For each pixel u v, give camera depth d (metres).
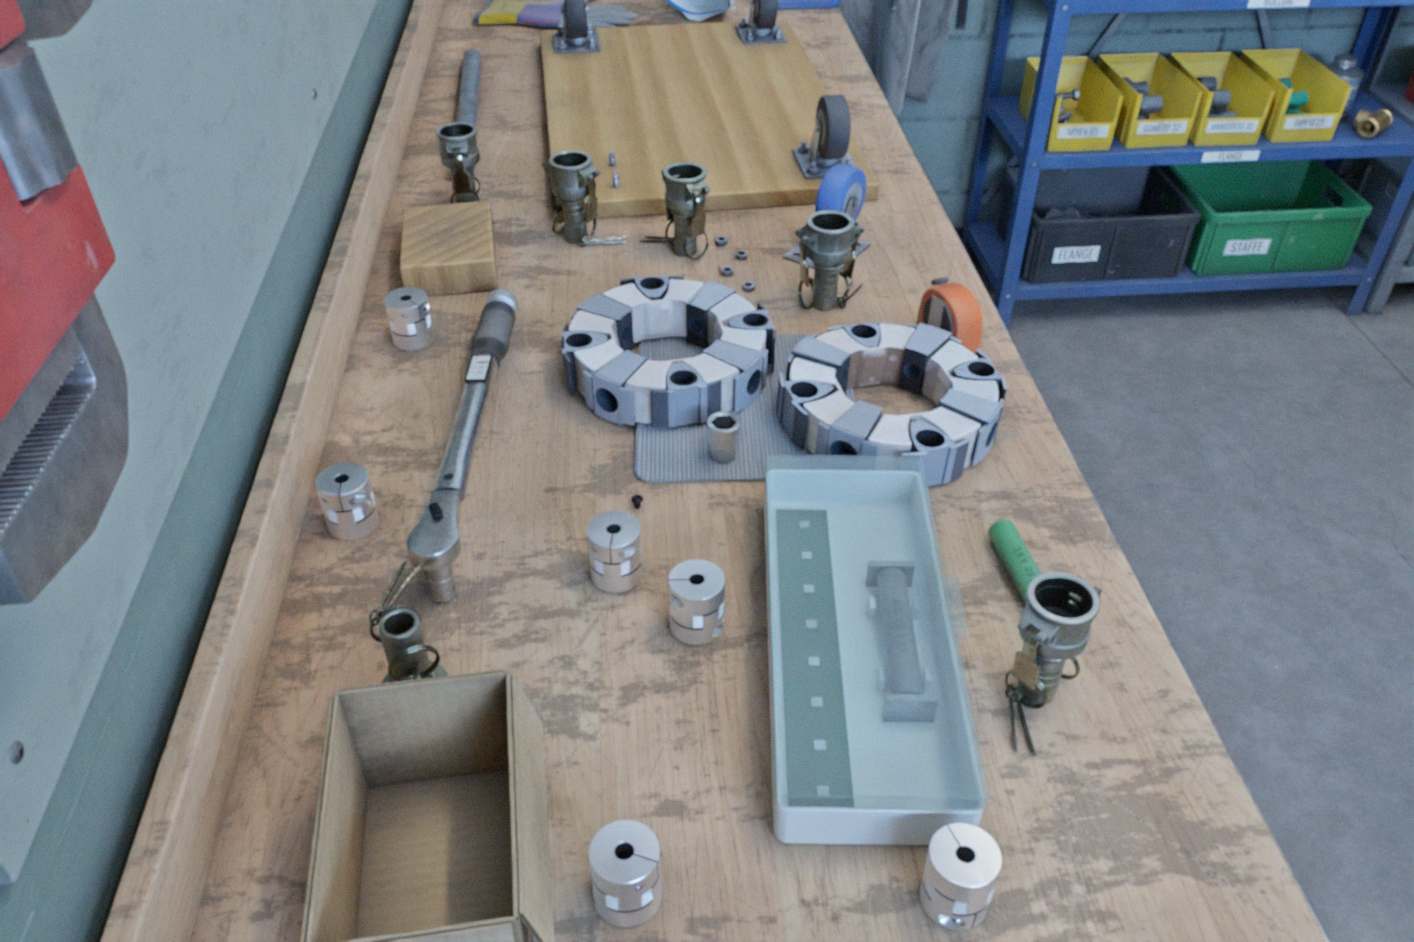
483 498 0.991
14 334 0.381
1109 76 2.624
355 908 0.686
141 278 0.658
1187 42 2.774
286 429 0.951
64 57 0.580
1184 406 2.599
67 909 0.607
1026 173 2.561
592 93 1.620
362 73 1.448
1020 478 1.014
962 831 0.686
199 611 0.812
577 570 0.924
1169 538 2.264
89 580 0.576
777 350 1.161
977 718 0.812
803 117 1.558
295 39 1.012
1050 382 2.669
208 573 0.833
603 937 0.687
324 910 0.612
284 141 0.961
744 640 0.867
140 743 0.705
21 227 0.390
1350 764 1.856
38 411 0.397
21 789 0.502
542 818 0.681
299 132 1.008
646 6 1.977
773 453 1.034
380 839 0.732
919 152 2.897
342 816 0.677
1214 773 0.777
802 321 1.209
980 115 2.847
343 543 0.948
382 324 1.203
